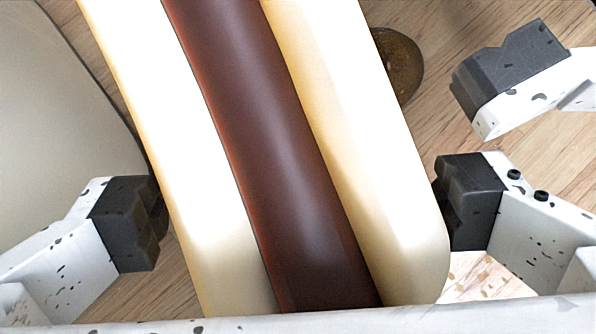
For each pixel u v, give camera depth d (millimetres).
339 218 85
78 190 187
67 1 324
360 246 88
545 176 255
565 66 69
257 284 89
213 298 83
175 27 88
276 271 84
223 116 87
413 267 75
